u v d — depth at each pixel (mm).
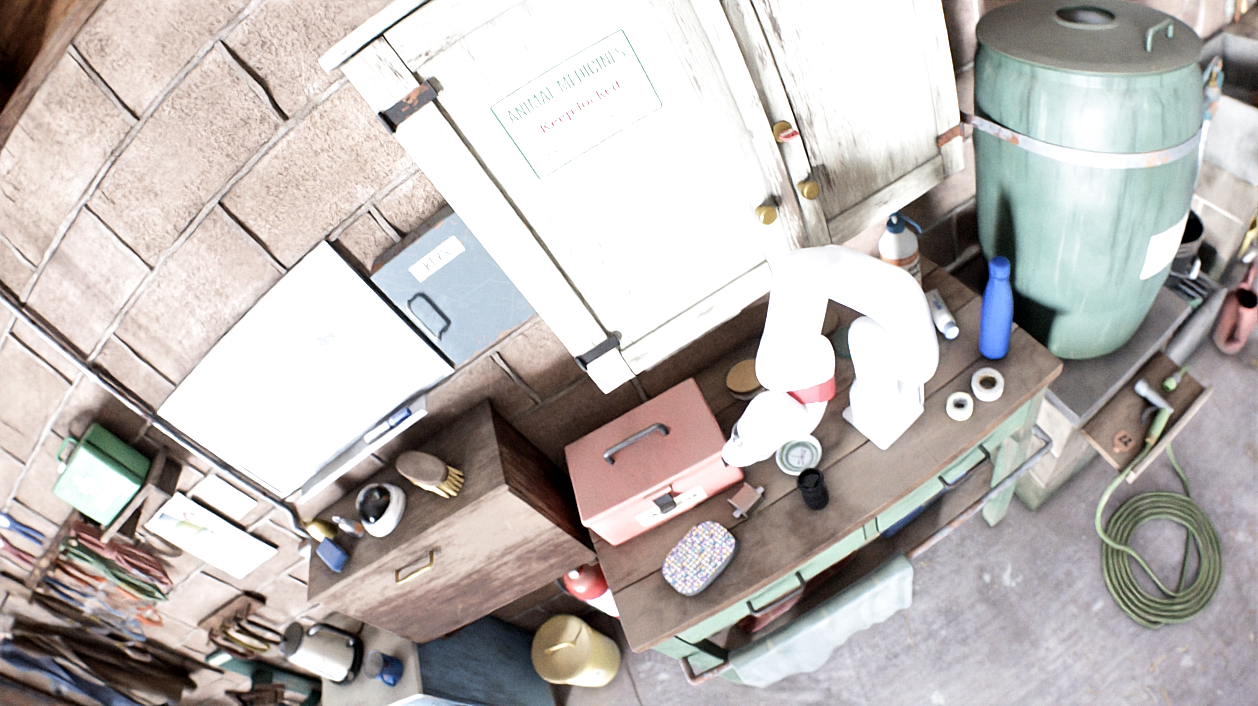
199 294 805
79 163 565
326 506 1241
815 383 740
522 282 731
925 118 744
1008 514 1461
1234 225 1104
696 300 853
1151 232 676
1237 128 901
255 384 950
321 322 925
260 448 1048
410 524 1045
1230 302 1141
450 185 612
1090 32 579
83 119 528
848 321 1209
